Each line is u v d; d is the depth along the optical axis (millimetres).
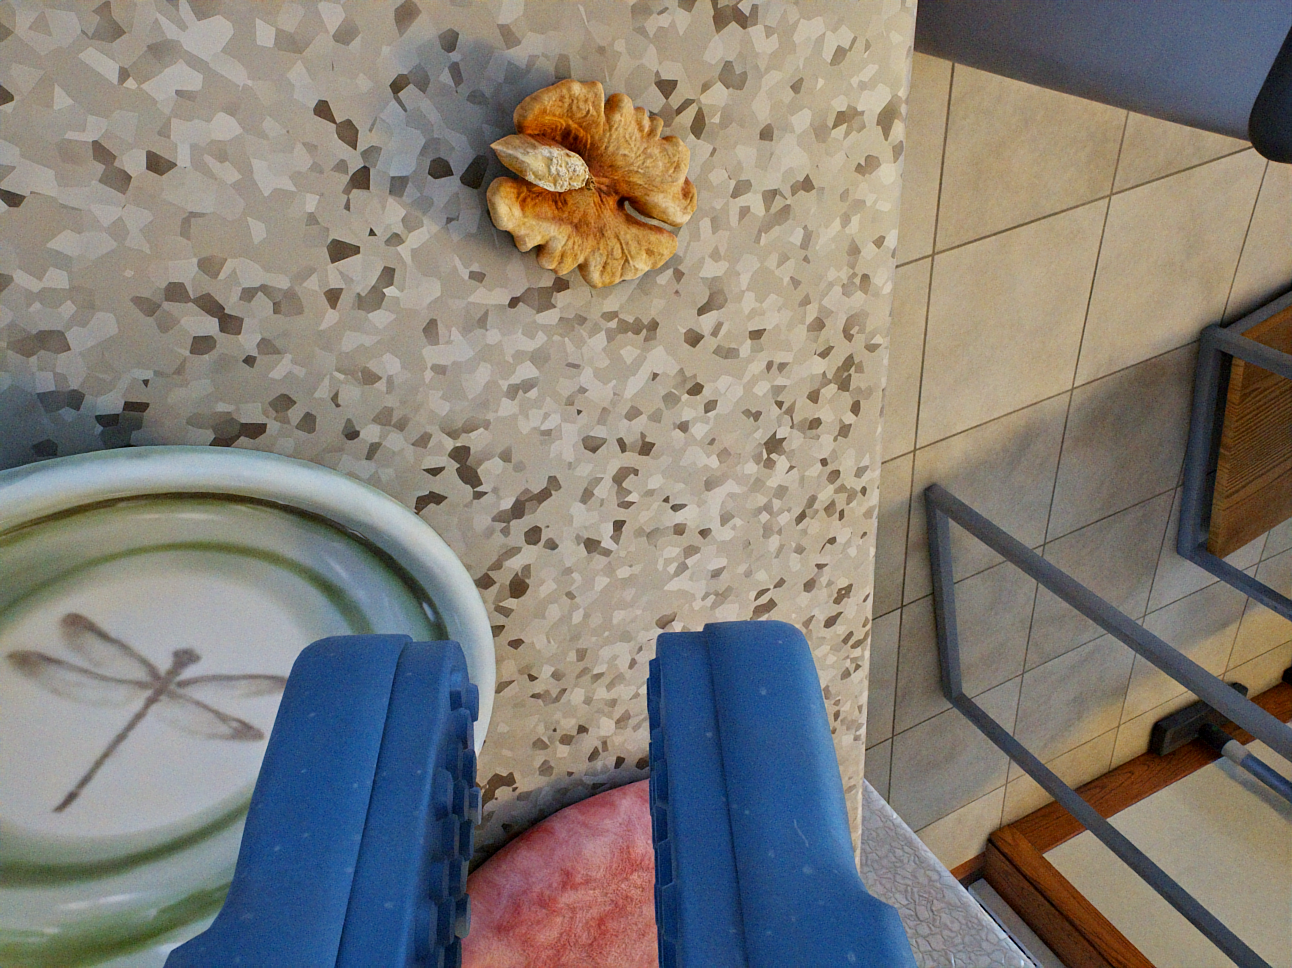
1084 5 821
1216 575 2103
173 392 154
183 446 137
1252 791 2446
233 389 158
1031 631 2063
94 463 131
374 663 72
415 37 147
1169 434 1959
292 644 173
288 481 143
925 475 1699
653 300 185
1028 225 1542
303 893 59
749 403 207
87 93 134
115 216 141
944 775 2164
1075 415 1806
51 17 129
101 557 151
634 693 230
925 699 2004
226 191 145
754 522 223
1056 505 1905
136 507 147
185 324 151
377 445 173
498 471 186
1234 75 733
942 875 625
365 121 149
